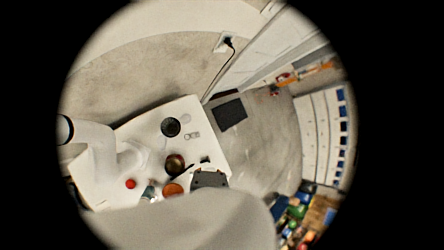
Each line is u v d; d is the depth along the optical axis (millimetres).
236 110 1604
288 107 2499
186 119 464
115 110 357
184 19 135
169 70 346
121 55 143
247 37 271
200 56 340
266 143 1903
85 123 76
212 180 144
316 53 388
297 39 346
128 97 347
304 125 2659
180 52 267
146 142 392
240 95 1666
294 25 216
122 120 509
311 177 2730
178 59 303
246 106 1706
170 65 317
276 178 2119
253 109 1776
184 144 459
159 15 97
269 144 1949
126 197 324
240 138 1622
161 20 113
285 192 2475
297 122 2818
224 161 536
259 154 1807
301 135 2925
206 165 496
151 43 169
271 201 2100
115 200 293
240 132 1626
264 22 177
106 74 158
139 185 363
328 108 1534
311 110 2175
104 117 329
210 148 507
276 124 2098
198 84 654
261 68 948
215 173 168
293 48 495
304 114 2508
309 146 2660
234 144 1572
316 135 2249
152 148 402
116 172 161
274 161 2043
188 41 227
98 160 116
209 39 248
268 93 2027
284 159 2277
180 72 404
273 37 364
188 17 133
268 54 617
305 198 2341
